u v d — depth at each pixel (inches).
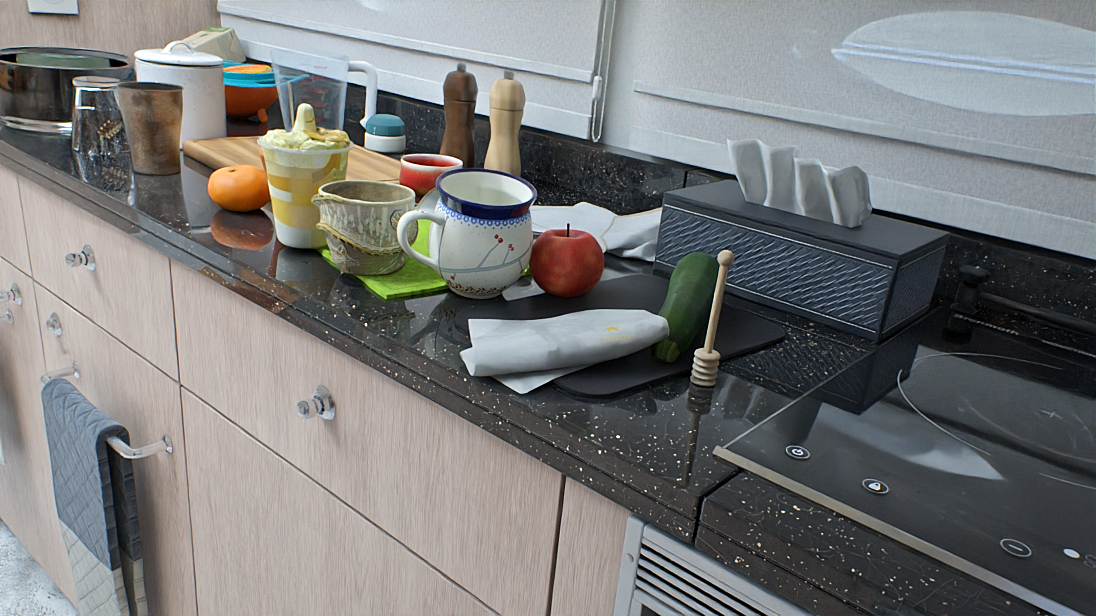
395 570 31.29
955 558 18.71
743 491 20.74
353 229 30.51
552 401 24.23
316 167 32.61
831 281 31.63
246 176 38.21
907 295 31.85
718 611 21.96
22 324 53.85
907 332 31.92
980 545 19.25
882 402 25.88
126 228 38.86
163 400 41.94
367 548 32.27
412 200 31.56
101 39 65.75
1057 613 17.47
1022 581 18.16
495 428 24.85
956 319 33.88
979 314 35.37
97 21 65.16
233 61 68.72
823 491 20.73
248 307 34.15
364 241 30.78
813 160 31.87
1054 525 20.35
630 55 47.30
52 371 48.19
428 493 28.79
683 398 25.23
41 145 47.07
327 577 34.89
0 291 52.24
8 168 47.34
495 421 24.77
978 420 25.36
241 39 70.19
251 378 35.36
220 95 50.33
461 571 28.54
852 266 30.97
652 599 22.26
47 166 43.36
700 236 34.94
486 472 26.46
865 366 28.41
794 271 32.50
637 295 33.00
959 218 36.45
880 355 29.47
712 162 43.71
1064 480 22.46
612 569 23.71
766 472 21.40
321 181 32.99
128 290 41.69
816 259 31.81
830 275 31.58
